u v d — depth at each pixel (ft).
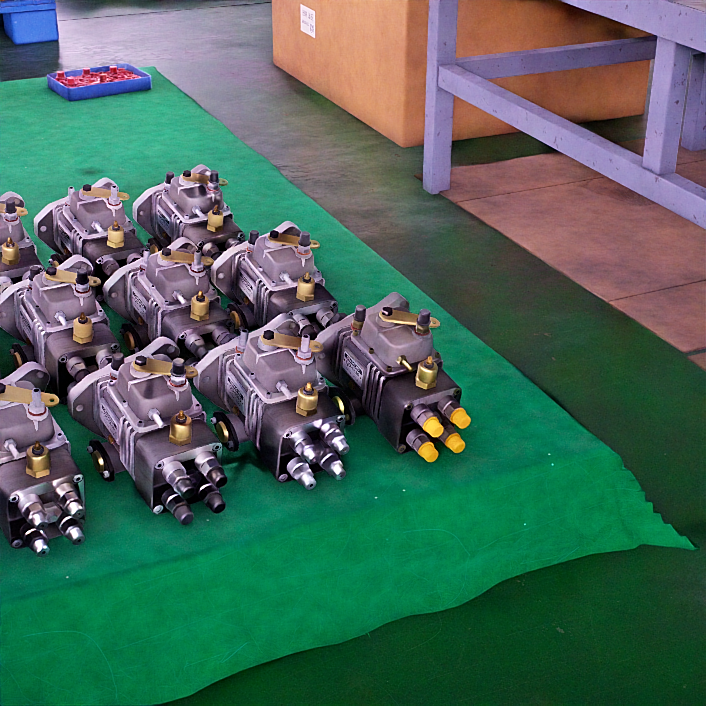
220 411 4.852
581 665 4.500
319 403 4.608
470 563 4.732
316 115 10.453
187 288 5.268
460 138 9.876
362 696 4.351
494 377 5.394
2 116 8.715
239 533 4.370
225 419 4.805
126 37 12.815
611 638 4.631
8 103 8.993
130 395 4.412
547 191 8.808
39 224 6.179
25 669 4.071
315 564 4.445
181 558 4.247
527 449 4.877
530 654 4.550
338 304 6.035
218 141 8.250
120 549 4.285
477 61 8.496
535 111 7.437
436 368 4.699
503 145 9.783
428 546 4.614
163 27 13.219
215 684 4.398
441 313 5.954
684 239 8.037
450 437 4.781
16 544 4.250
